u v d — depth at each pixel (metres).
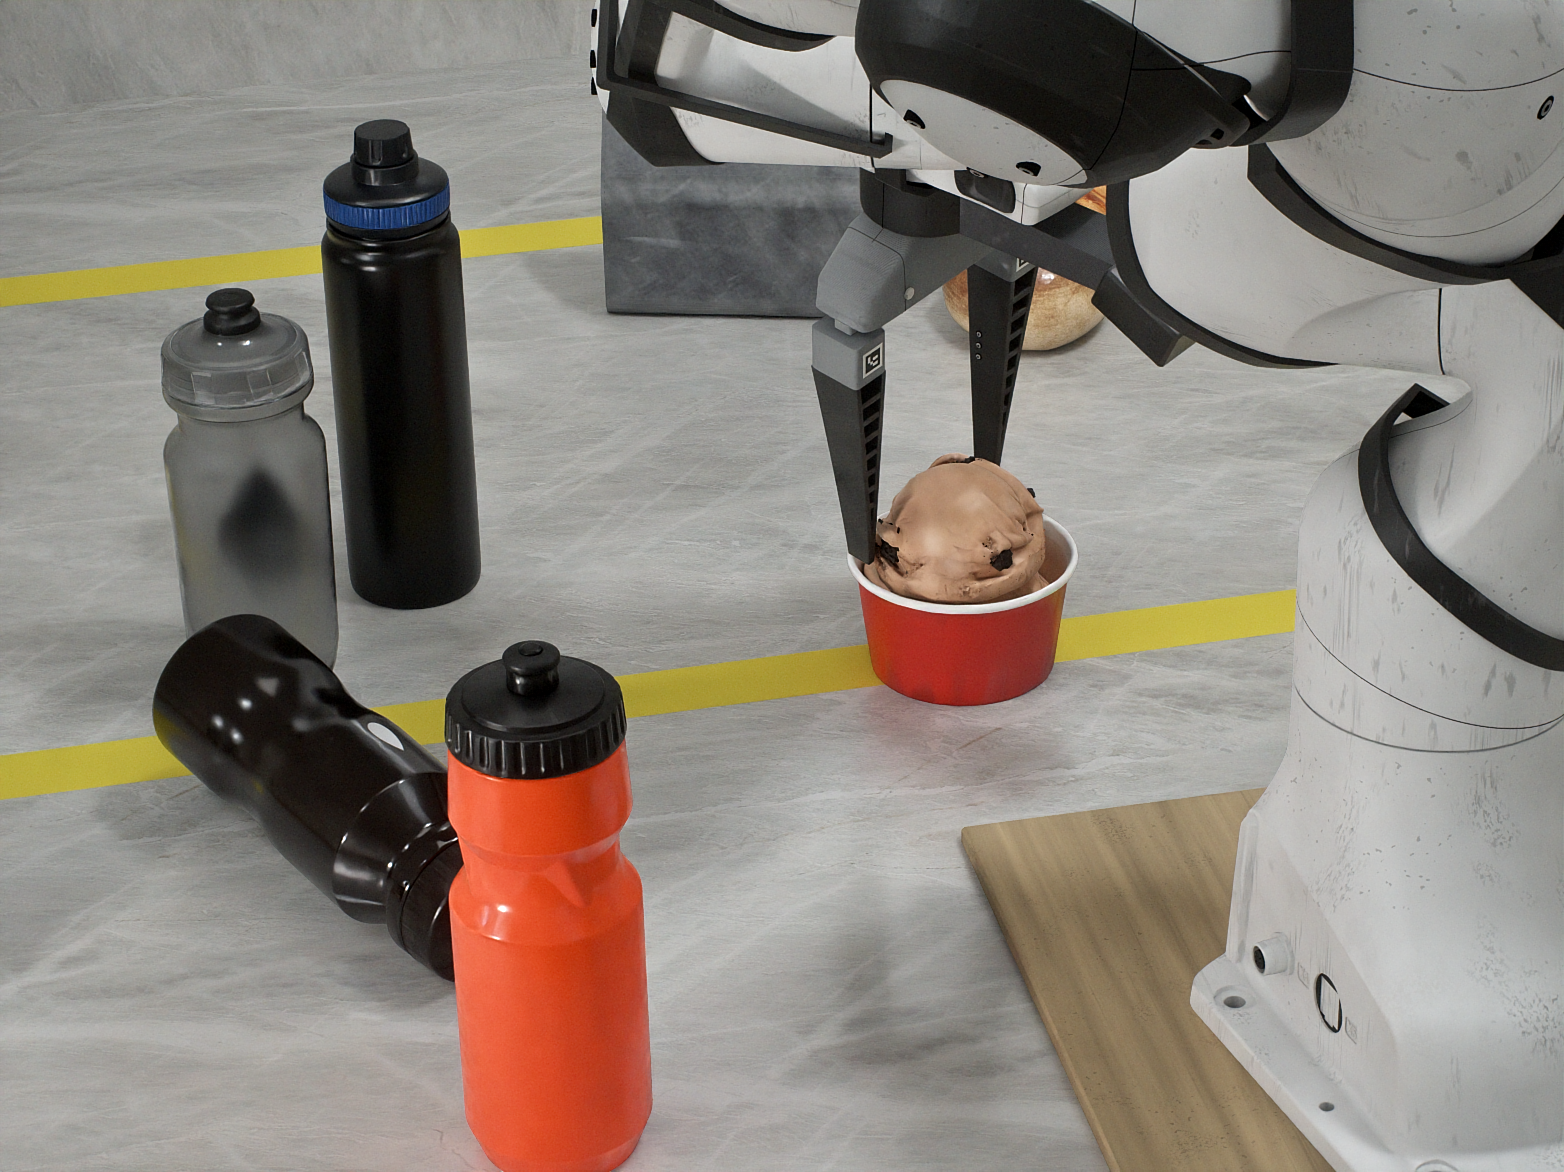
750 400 2.125
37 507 2.039
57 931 1.703
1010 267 1.797
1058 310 2.143
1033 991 1.637
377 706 1.859
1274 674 1.865
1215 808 1.750
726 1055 1.615
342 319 1.870
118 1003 1.656
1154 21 1.154
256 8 2.502
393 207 1.838
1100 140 1.162
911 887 1.718
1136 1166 1.531
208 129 2.466
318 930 1.700
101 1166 1.560
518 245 2.304
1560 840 1.535
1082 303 2.149
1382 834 1.533
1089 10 1.142
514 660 1.458
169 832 1.769
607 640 1.908
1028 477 2.042
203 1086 1.605
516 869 1.476
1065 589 1.853
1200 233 1.442
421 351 1.872
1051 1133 1.565
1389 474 1.497
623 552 1.983
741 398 2.127
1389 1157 1.517
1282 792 1.581
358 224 1.843
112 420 2.123
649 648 1.900
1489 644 1.497
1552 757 1.538
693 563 1.971
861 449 1.775
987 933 1.686
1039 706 1.845
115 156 2.433
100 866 1.747
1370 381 2.127
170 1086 1.605
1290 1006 1.592
